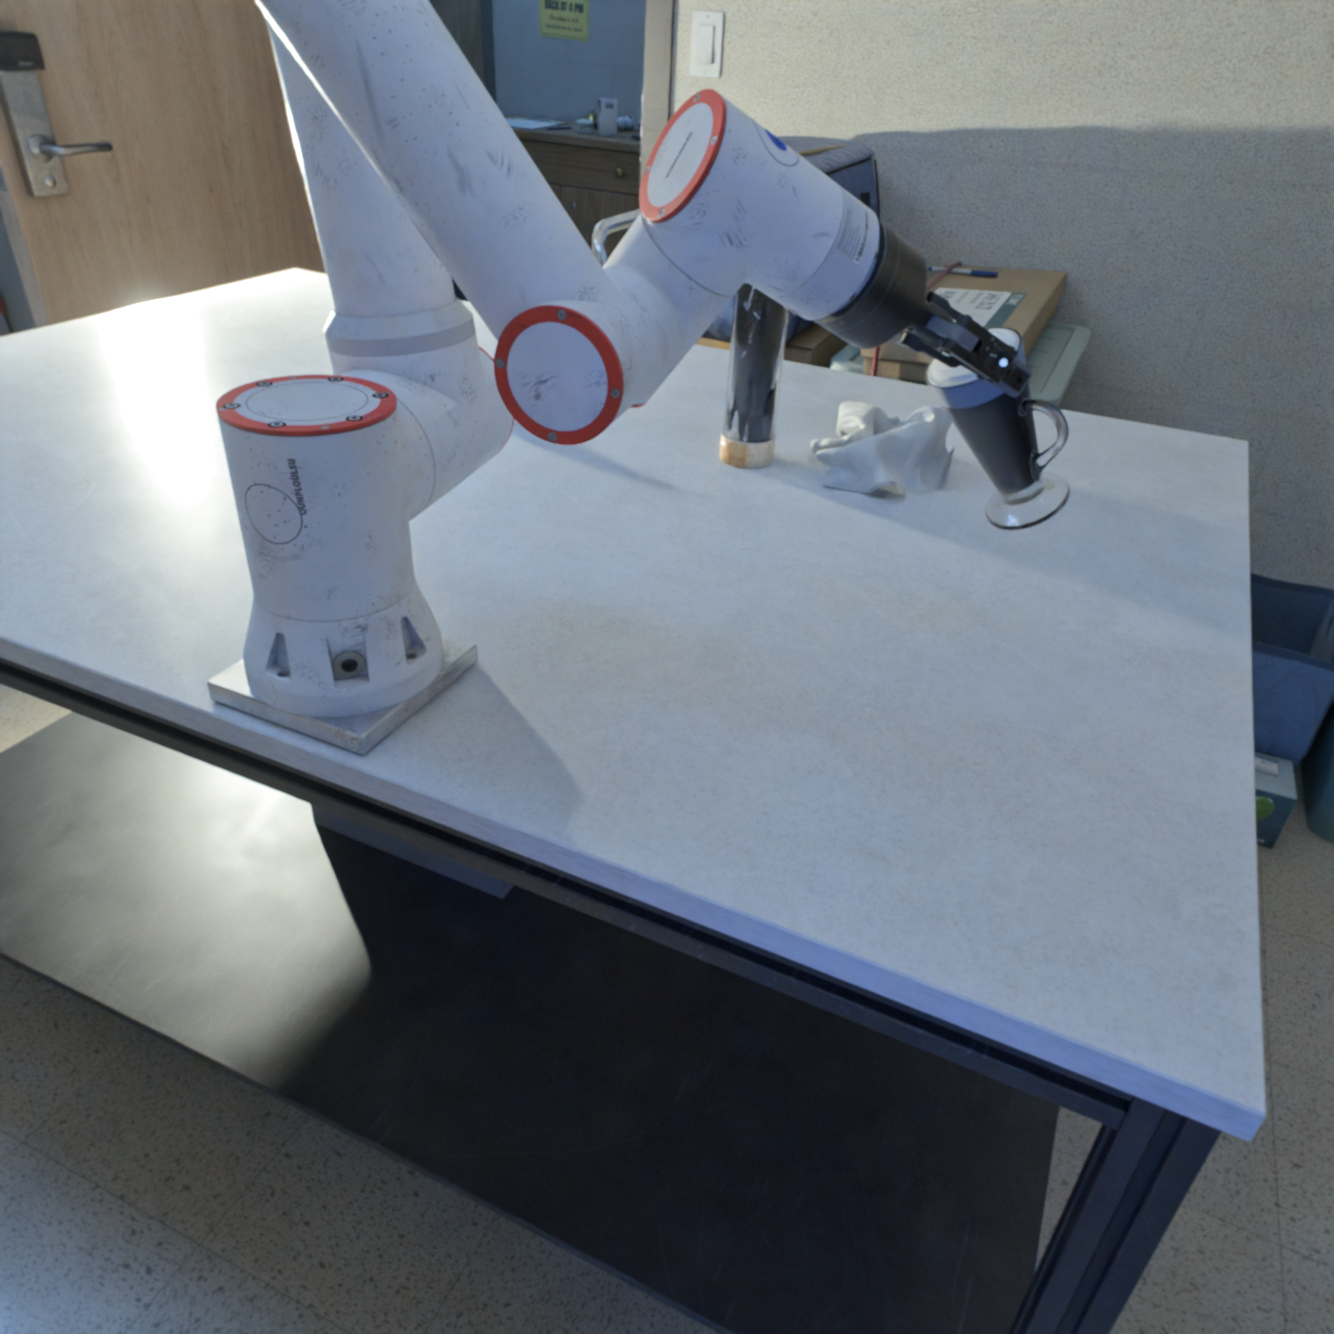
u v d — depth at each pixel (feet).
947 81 6.637
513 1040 4.131
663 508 3.723
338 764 2.425
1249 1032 1.904
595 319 1.860
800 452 4.264
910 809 2.377
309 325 5.423
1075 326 6.761
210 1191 4.353
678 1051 4.127
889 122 6.884
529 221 1.855
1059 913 2.126
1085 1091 1.976
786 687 2.778
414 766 2.415
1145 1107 1.912
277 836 5.042
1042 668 2.929
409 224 2.410
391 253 2.416
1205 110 6.167
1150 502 3.992
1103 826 2.364
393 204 2.372
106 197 6.950
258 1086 3.933
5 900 4.628
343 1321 3.964
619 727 2.586
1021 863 2.245
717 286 2.134
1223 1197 4.570
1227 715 2.776
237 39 7.546
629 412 4.569
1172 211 6.465
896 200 7.091
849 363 5.828
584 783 2.394
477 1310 4.015
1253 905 2.179
